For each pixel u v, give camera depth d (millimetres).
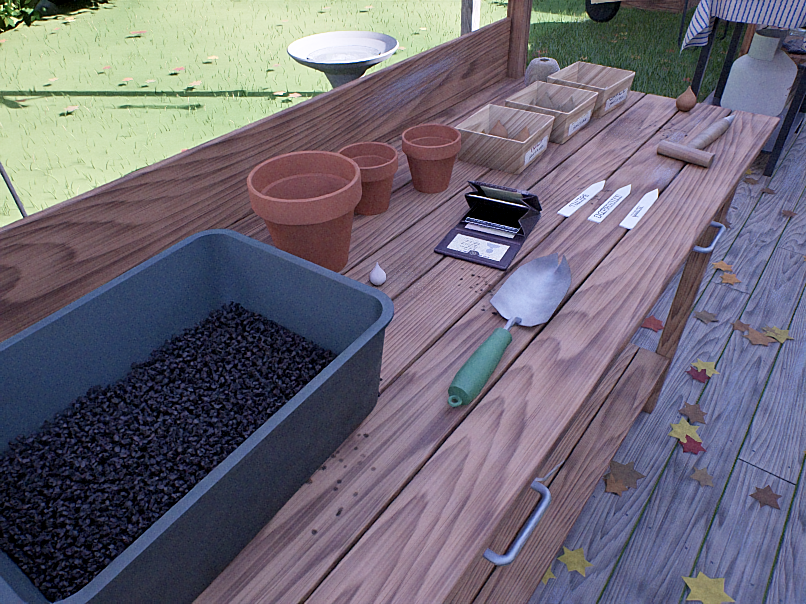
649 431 1695
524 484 546
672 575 1365
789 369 1869
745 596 1323
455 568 484
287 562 493
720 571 1369
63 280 746
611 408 1459
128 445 548
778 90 2890
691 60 4352
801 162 3007
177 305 665
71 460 526
